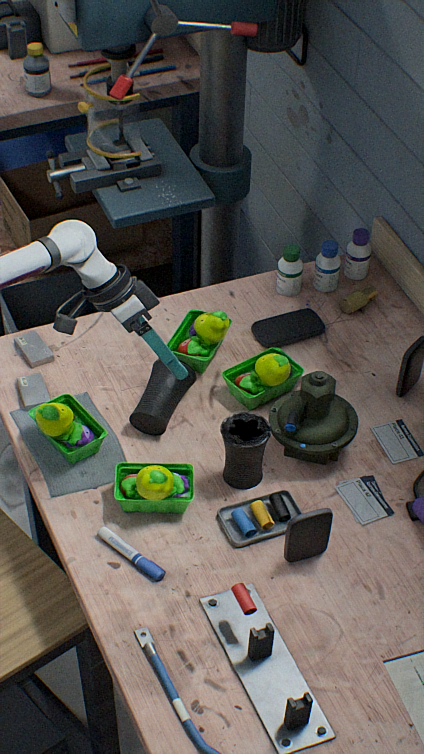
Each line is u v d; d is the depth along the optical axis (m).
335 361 2.114
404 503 1.906
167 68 2.815
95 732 2.240
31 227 3.134
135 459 1.957
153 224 3.422
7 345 2.126
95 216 3.202
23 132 2.779
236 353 2.123
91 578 1.800
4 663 1.847
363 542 1.853
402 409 2.041
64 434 1.921
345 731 1.633
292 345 2.139
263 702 1.657
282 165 2.653
